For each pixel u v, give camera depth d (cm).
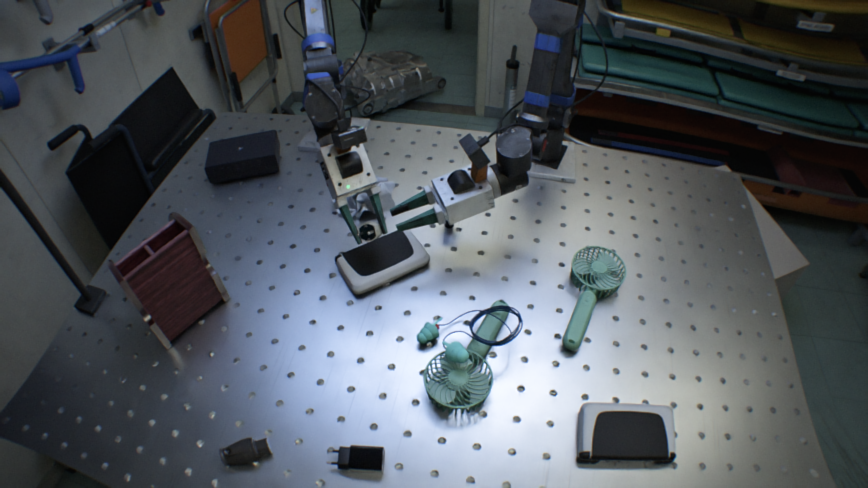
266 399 70.1
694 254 87.7
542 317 79.5
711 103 177.6
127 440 63.4
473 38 354.4
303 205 99.9
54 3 111.6
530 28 230.3
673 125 239.3
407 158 109.7
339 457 62.1
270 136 107.6
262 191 103.5
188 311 76.8
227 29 189.8
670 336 75.4
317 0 80.1
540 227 93.8
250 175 106.1
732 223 93.4
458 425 67.1
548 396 69.6
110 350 75.1
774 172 213.3
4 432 62.6
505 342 69.6
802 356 158.4
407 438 65.9
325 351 76.1
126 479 59.4
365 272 84.0
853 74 192.4
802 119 170.5
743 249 88.1
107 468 59.7
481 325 76.2
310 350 76.2
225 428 66.4
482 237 92.4
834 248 198.4
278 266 88.6
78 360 73.1
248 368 73.8
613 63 183.9
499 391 70.6
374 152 111.6
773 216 215.9
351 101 291.8
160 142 145.2
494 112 272.2
